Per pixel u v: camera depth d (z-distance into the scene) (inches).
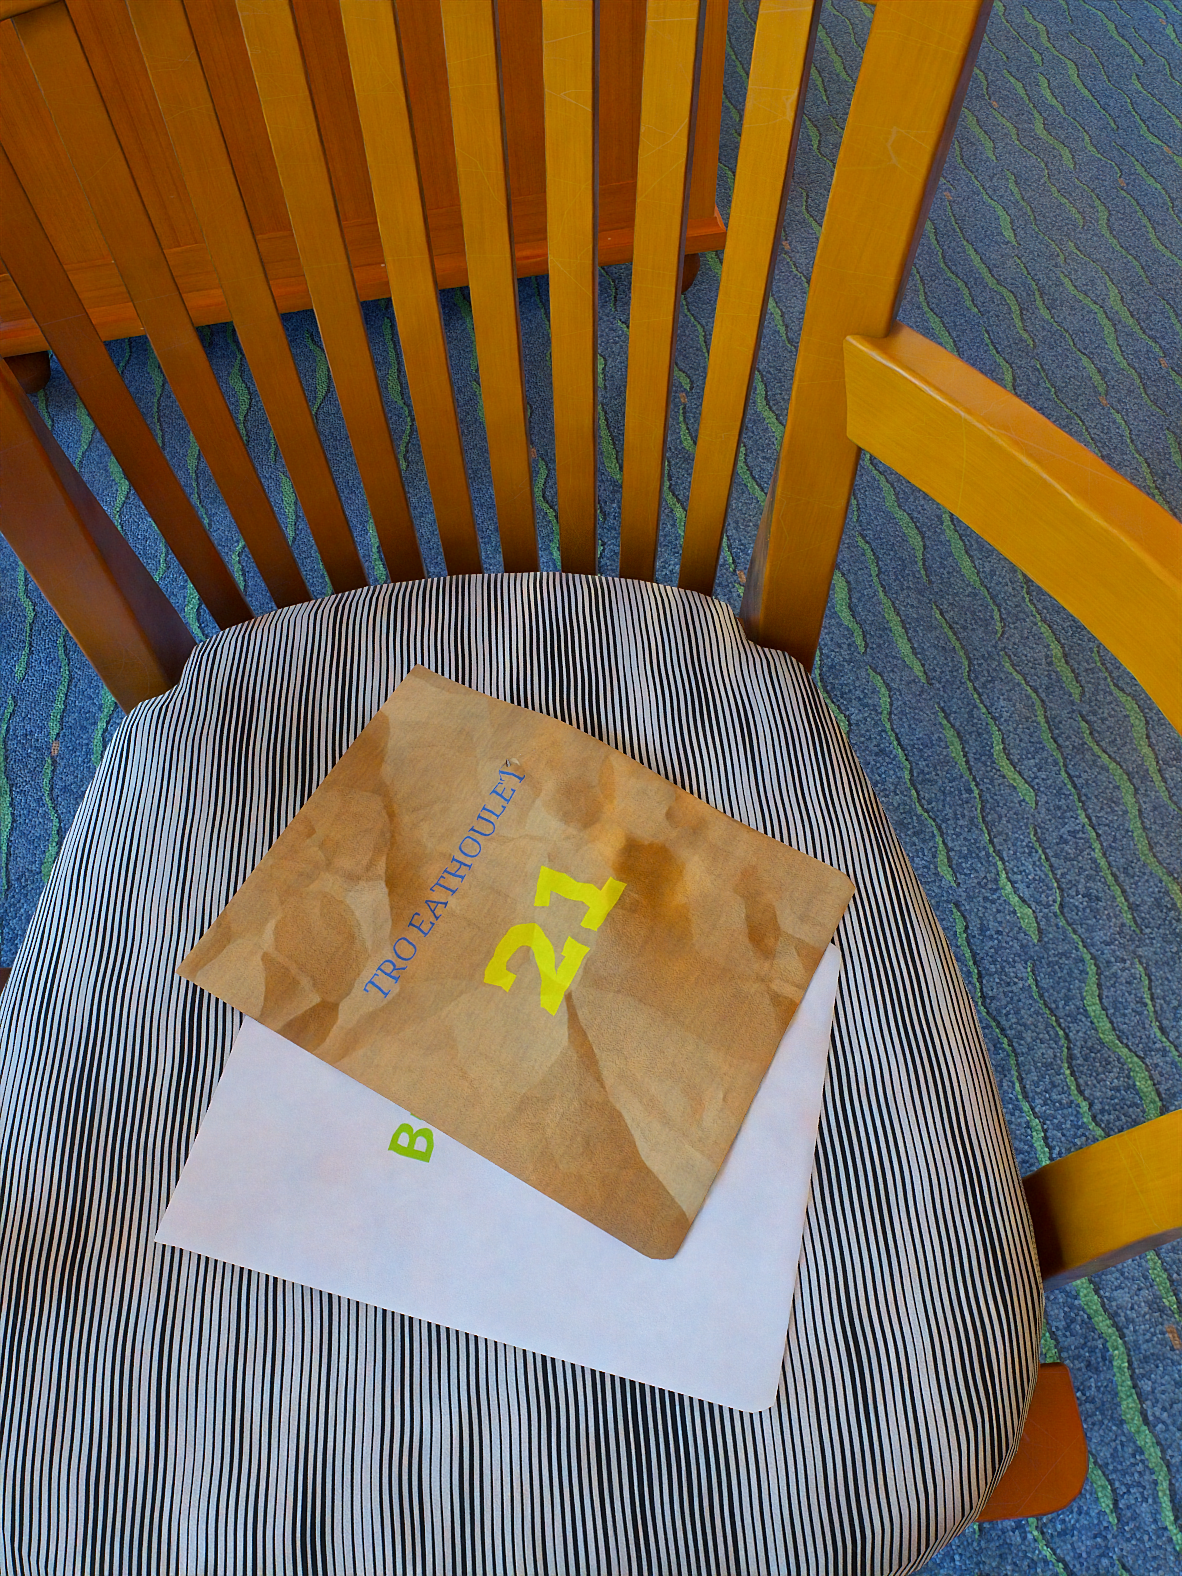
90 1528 14.88
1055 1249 17.17
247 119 43.94
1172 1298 33.02
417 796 19.87
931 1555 15.06
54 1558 14.79
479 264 18.30
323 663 21.59
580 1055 17.27
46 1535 14.90
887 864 19.37
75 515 18.71
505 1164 16.78
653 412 20.12
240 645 22.06
